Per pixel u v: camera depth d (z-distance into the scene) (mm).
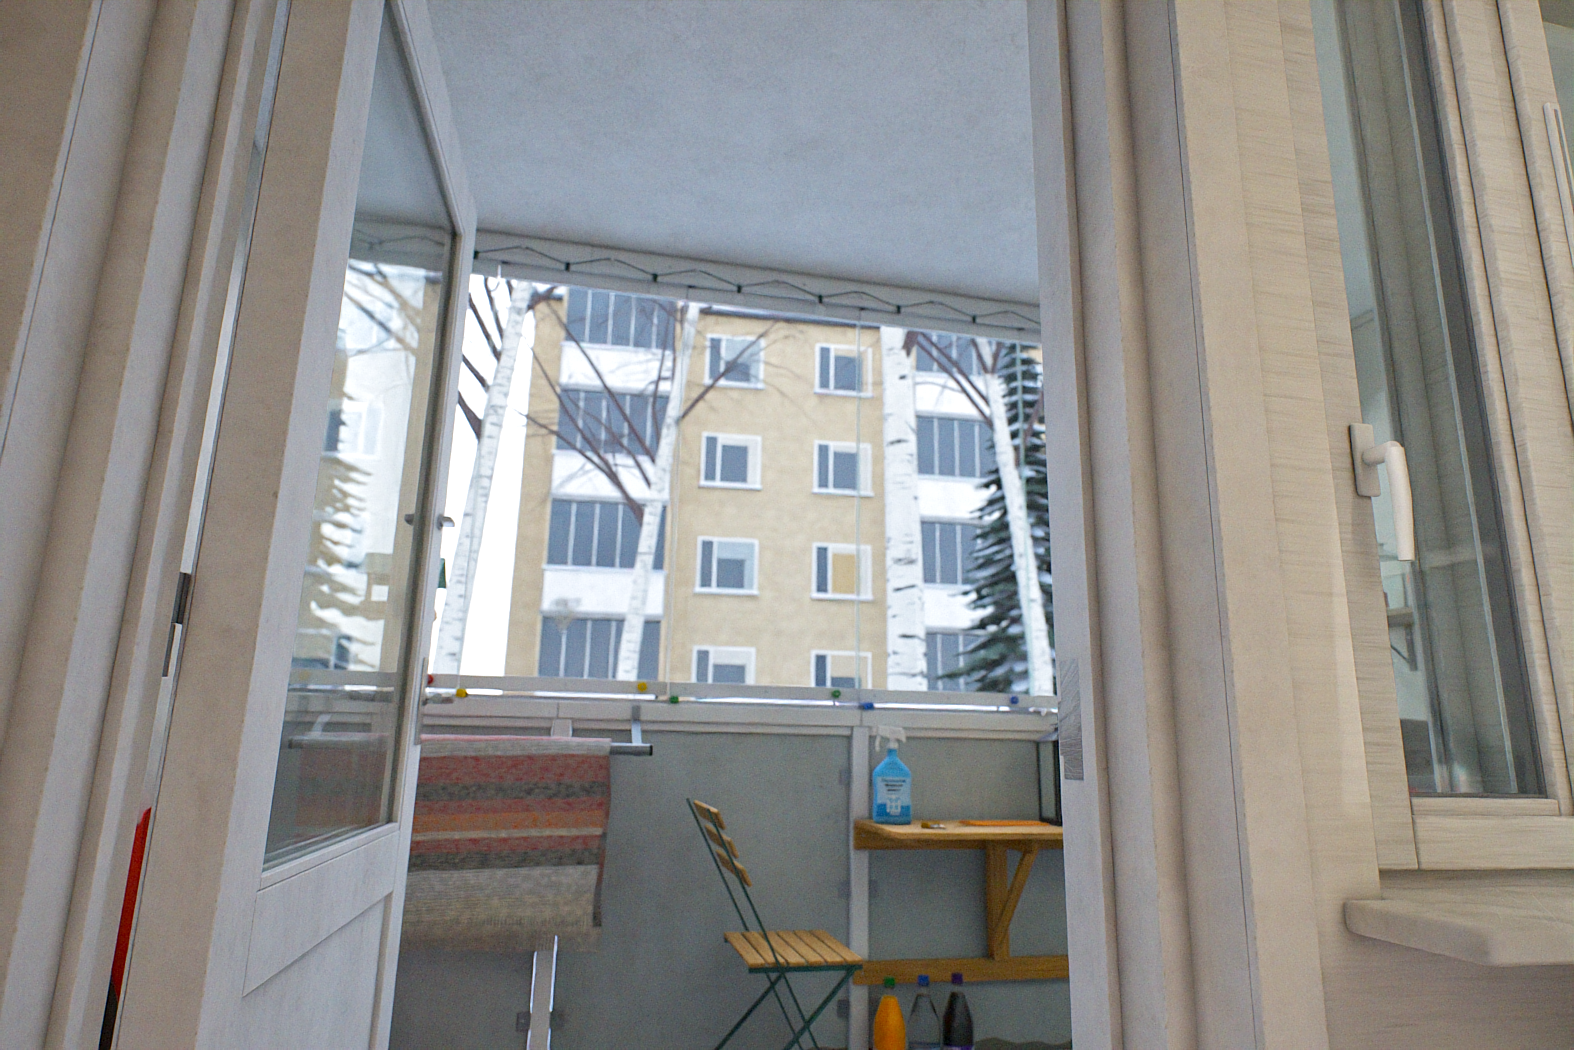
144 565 786
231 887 875
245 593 904
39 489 695
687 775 2670
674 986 2542
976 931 2762
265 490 929
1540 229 1127
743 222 2800
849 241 2892
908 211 2723
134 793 818
